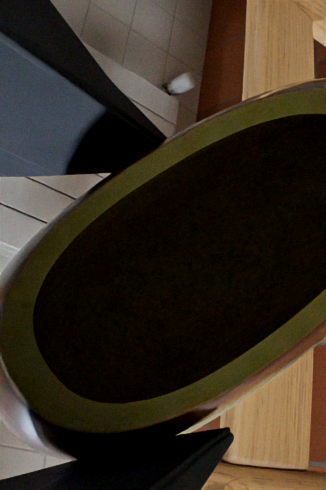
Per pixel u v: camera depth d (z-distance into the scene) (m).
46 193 1.329
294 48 0.385
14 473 1.294
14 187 1.278
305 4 0.406
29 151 0.110
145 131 0.113
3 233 1.242
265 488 0.265
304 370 0.314
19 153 0.110
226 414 0.277
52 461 1.363
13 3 0.077
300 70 0.383
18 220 1.271
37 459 1.339
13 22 0.076
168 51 1.869
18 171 0.118
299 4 0.405
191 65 1.929
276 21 0.378
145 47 1.805
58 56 0.086
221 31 1.961
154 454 0.102
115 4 1.754
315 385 1.247
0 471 1.274
